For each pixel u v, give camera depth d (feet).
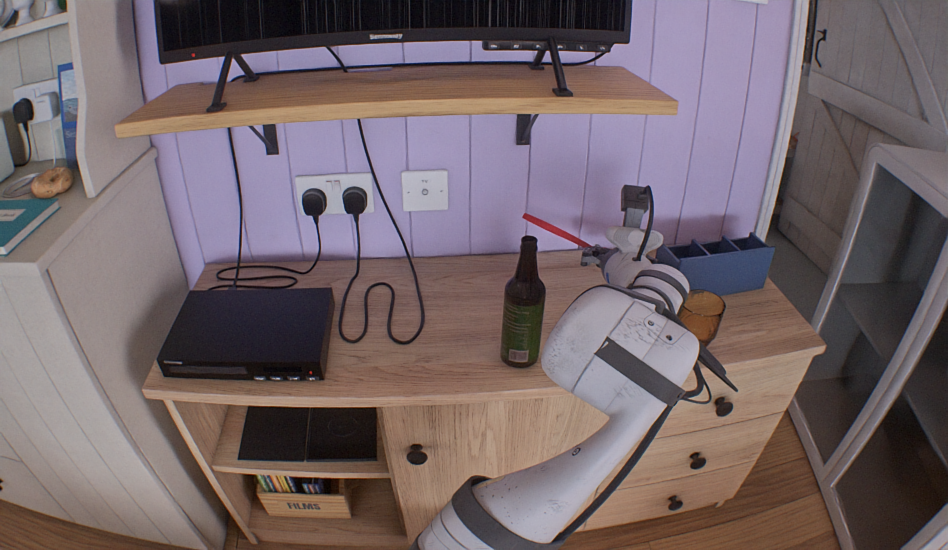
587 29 2.603
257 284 3.324
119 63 2.582
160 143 3.119
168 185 3.261
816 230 6.960
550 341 1.316
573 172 3.517
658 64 3.217
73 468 2.532
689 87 3.307
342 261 3.603
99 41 2.325
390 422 2.640
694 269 3.077
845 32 5.890
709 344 2.820
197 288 3.248
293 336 2.666
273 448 3.103
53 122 2.840
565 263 3.609
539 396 2.588
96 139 2.392
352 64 3.049
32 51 2.582
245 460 2.996
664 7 3.042
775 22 3.122
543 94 2.481
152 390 2.385
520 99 2.413
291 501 3.303
